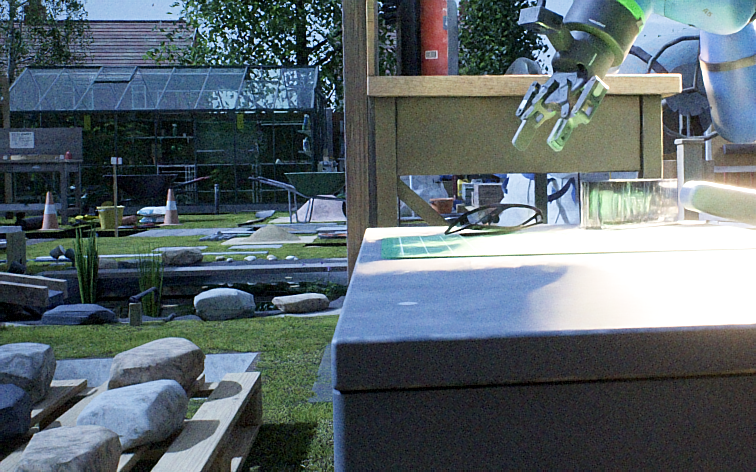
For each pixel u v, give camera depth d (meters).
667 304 0.636
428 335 0.537
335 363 0.529
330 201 13.325
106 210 11.791
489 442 0.544
